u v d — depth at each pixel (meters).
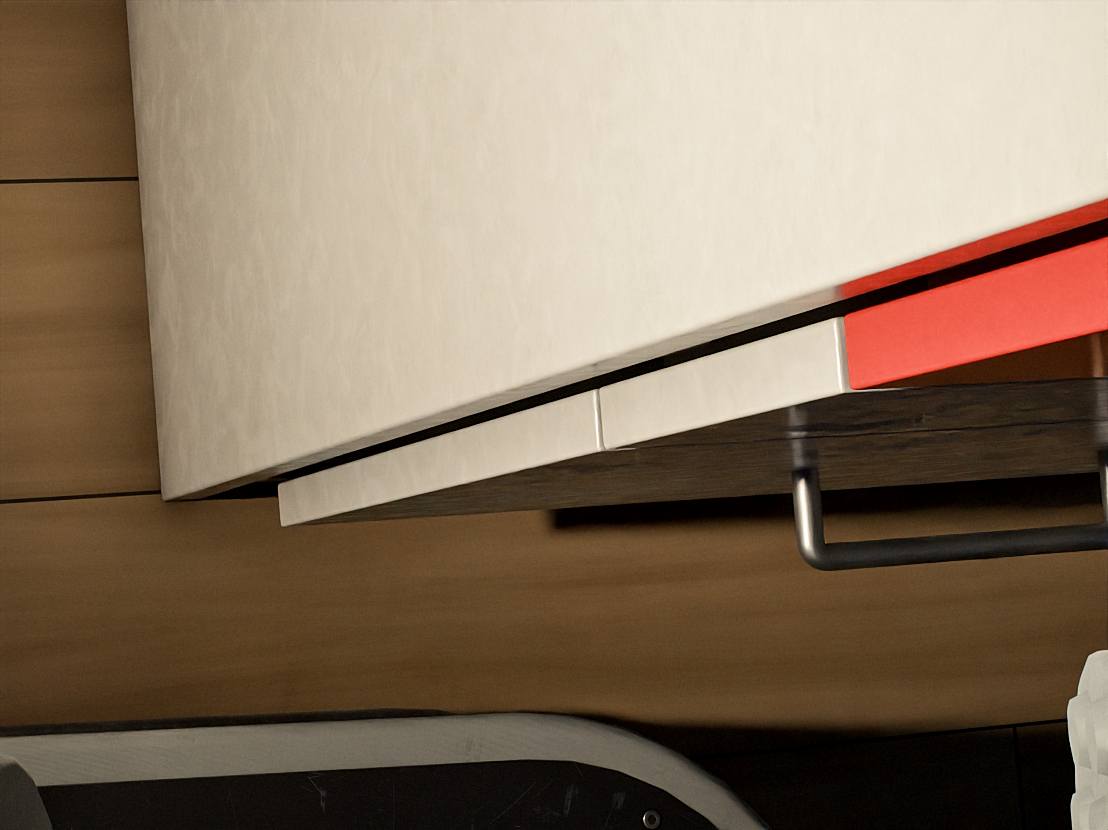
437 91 0.871
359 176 0.953
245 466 1.118
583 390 0.860
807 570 1.369
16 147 1.257
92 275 1.263
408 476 0.989
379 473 1.022
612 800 1.058
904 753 1.377
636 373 0.846
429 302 0.889
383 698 1.290
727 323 0.686
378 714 1.200
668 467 0.939
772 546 1.364
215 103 1.133
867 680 1.374
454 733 1.040
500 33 0.815
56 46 1.268
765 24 0.647
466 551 1.311
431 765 1.035
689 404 0.754
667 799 1.065
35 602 1.241
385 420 0.939
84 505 1.252
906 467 1.083
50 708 1.238
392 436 0.974
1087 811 0.111
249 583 1.274
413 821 1.031
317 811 1.019
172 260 1.219
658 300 0.715
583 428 0.828
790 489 1.198
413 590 1.300
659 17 0.705
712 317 0.684
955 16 0.564
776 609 1.361
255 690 1.270
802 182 0.633
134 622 1.255
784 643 1.361
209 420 1.171
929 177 0.578
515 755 1.047
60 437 1.251
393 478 1.006
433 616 1.302
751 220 0.660
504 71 0.813
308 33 1.002
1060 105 0.529
